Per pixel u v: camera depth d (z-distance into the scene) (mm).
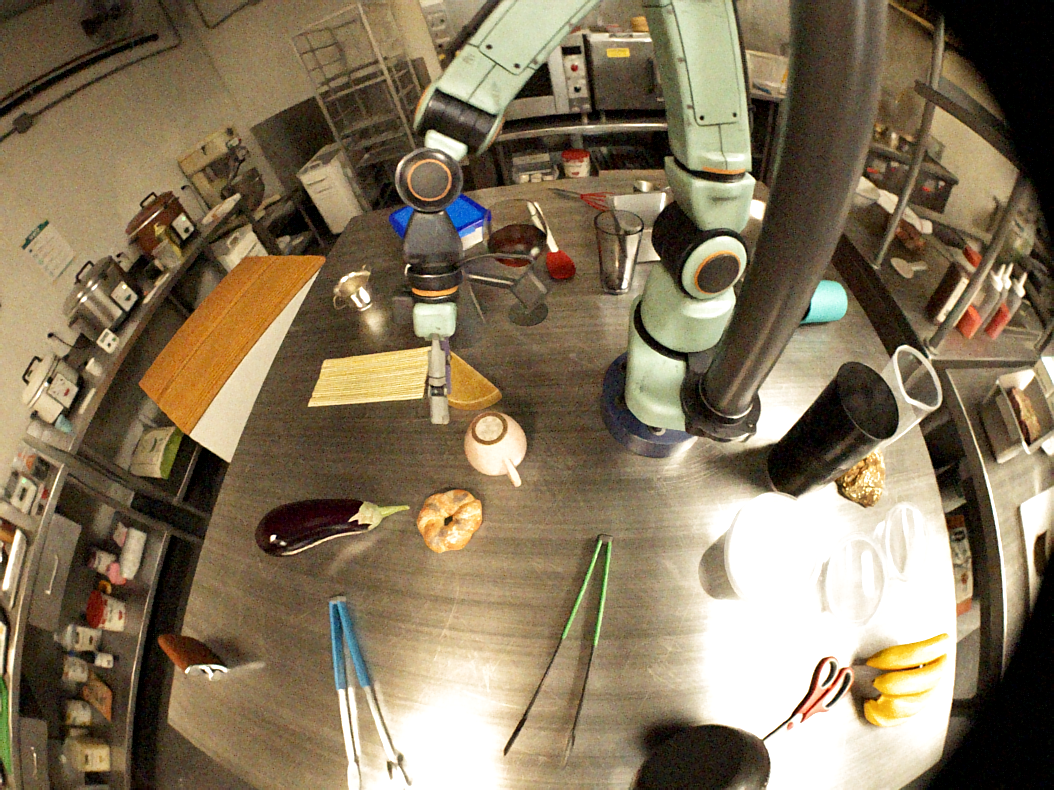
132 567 1247
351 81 2199
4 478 937
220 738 359
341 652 423
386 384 667
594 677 334
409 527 514
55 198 1128
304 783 308
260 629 470
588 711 310
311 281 1185
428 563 476
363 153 2741
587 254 734
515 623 401
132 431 1817
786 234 136
